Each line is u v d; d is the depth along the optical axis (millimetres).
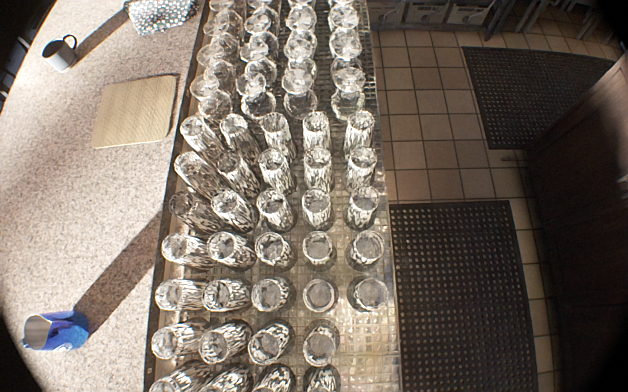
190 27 865
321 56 955
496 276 1585
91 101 792
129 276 623
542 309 1517
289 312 691
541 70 2044
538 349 1449
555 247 1470
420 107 1974
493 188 1764
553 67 2051
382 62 2114
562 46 2135
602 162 1154
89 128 760
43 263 638
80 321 564
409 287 1591
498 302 1546
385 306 688
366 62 924
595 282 1186
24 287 619
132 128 748
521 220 1690
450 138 1888
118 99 784
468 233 1681
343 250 734
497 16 1941
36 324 514
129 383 548
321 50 951
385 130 1926
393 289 698
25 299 609
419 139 1894
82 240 654
